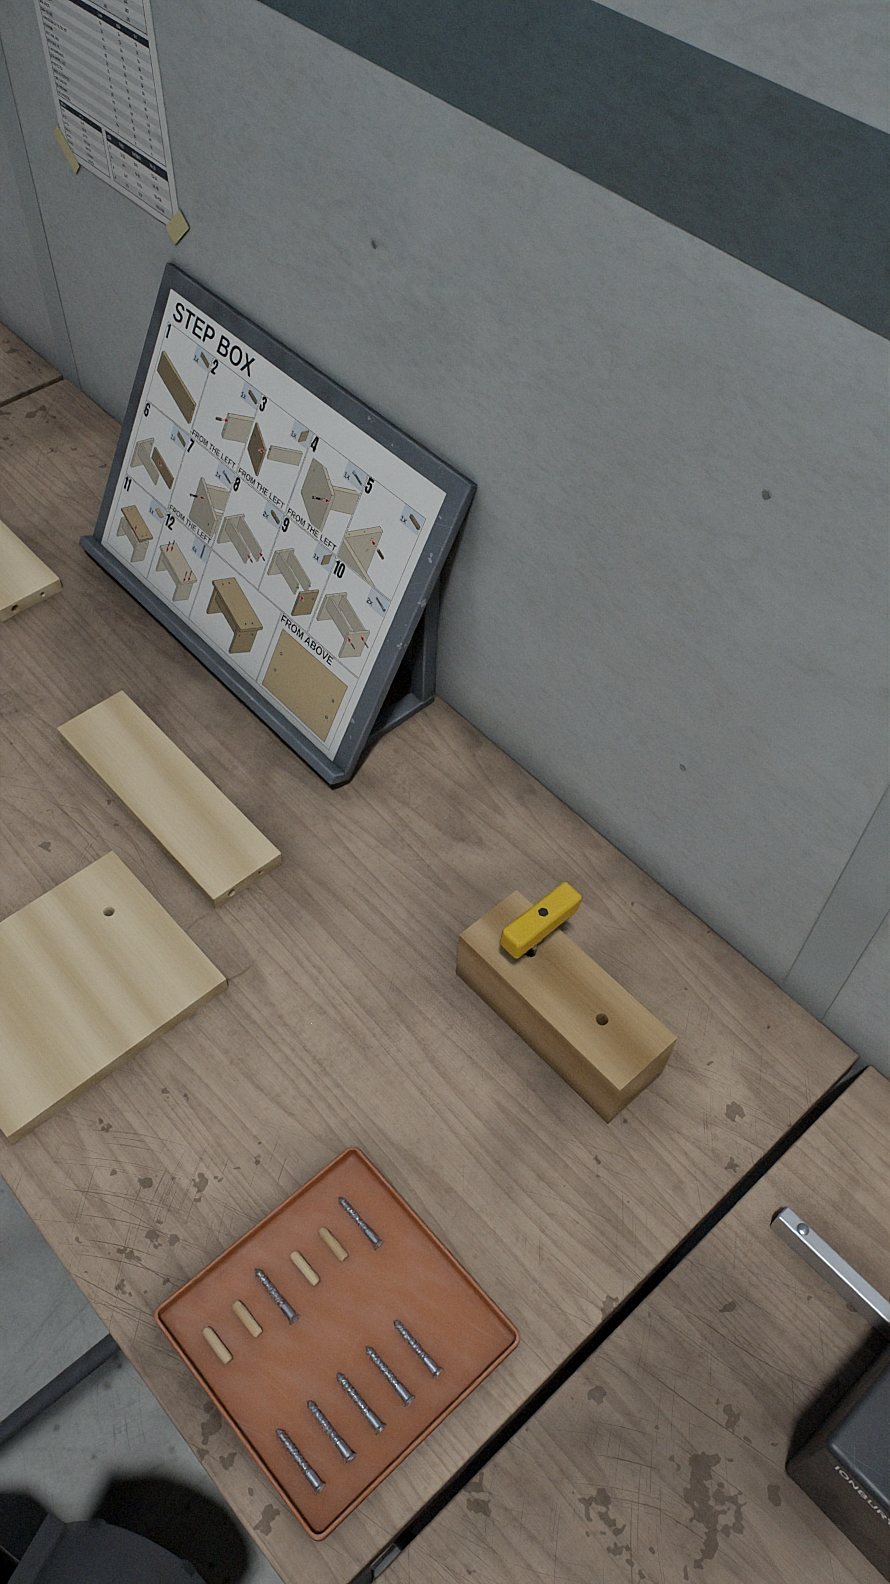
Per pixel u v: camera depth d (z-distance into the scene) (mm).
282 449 1211
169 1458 1664
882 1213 1010
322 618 1216
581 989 1049
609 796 1185
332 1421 904
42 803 1238
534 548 1065
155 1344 936
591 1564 857
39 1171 1013
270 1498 876
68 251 1456
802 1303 966
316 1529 862
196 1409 909
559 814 1246
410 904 1177
